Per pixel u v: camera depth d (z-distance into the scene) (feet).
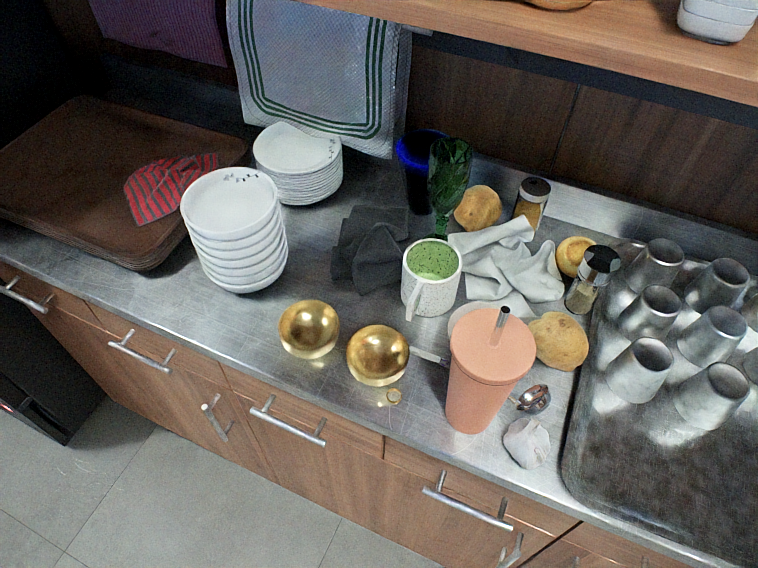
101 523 4.653
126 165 3.124
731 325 2.240
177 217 2.845
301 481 4.064
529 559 3.064
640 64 1.515
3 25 3.115
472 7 1.660
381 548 4.553
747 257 2.625
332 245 2.852
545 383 2.335
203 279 2.701
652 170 2.580
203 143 3.257
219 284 2.533
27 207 2.896
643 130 2.450
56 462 4.997
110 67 3.678
